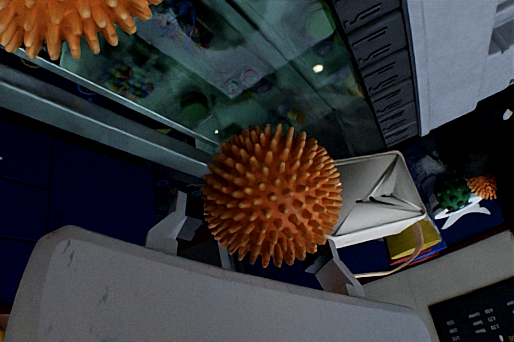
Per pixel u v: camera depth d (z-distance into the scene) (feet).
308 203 0.502
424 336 0.522
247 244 0.532
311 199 0.492
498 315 5.990
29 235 3.700
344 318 0.467
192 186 7.980
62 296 0.291
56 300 0.283
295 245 0.537
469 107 0.804
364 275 1.116
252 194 0.497
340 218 1.106
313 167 0.520
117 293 0.329
